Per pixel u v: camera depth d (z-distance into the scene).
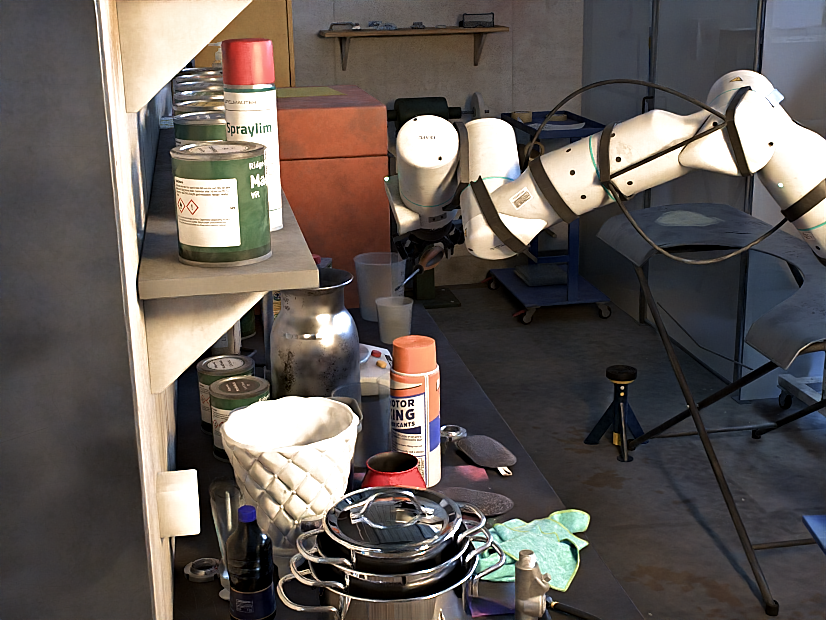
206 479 2.017
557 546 1.711
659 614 3.254
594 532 3.723
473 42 6.253
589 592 1.633
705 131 1.591
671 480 4.083
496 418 2.260
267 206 1.351
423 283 6.229
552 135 5.582
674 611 3.268
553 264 6.693
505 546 1.671
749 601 3.312
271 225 1.493
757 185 4.534
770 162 1.684
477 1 6.197
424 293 6.245
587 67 6.323
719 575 3.453
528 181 1.734
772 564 3.511
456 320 5.954
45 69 0.976
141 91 1.327
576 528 1.791
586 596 1.623
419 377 1.901
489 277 6.470
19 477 1.070
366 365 2.421
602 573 1.683
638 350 5.443
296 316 2.097
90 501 1.088
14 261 1.015
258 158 1.318
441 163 1.790
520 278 6.276
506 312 6.072
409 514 1.463
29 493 1.075
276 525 1.661
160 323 1.405
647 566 3.510
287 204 1.666
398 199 1.927
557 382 5.050
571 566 1.694
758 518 3.798
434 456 1.953
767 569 3.483
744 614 3.248
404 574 1.385
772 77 4.422
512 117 6.157
